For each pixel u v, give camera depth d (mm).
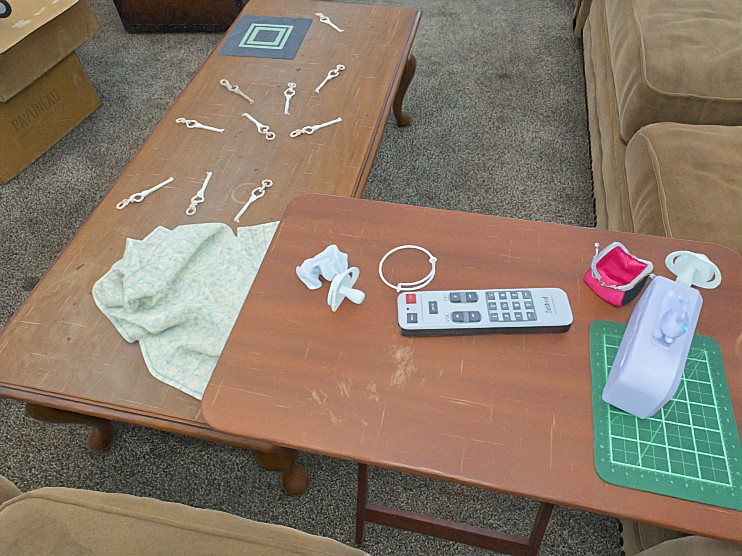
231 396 541
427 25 2244
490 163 1699
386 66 1367
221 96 1312
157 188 1111
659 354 463
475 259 640
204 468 1135
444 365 554
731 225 915
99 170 1749
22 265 1514
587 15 1906
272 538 670
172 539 660
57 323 914
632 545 878
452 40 2164
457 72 2020
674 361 459
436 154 1733
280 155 1166
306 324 591
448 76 2006
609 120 1403
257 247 998
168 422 803
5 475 1143
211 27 2228
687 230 926
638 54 1252
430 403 528
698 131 1071
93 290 937
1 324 1387
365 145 1176
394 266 638
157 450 1165
